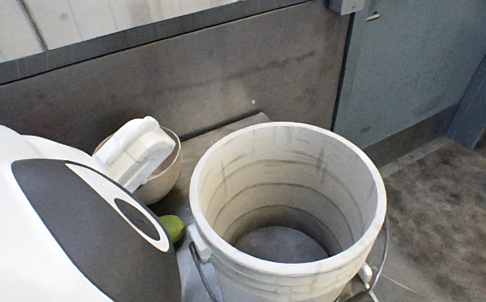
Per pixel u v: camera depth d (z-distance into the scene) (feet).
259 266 0.970
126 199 0.597
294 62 2.920
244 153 1.522
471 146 6.506
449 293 4.528
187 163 2.590
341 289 1.308
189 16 2.212
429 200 5.720
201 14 2.243
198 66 2.481
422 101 5.579
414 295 1.723
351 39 3.029
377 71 4.464
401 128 5.786
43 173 0.483
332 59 3.129
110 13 1.972
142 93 2.394
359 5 2.646
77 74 2.094
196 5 2.196
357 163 1.307
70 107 2.201
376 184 1.171
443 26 4.578
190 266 1.940
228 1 2.286
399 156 6.434
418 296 1.718
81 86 2.153
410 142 6.301
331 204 1.594
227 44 2.487
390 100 5.061
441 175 6.124
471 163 6.296
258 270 0.974
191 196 1.186
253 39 2.571
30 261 0.393
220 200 1.560
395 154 6.291
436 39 4.687
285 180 1.689
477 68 5.834
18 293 0.380
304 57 2.942
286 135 1.490
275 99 3.084
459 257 4.903
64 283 0.399
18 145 0.566
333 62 3.160
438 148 6.663
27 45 1.858
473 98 6.112
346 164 1.380
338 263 0.961
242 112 2.981
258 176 1.661
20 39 1.824
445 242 5.099
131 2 1.991
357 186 1.345
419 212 5.551
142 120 0.970
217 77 2.622
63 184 0.479
